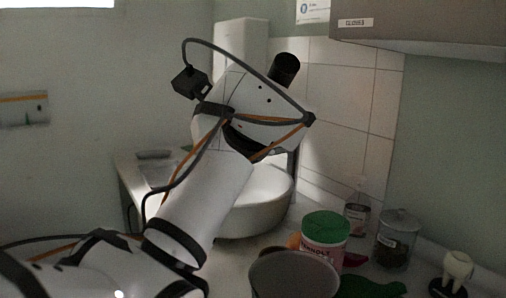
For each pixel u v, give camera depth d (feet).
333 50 3.283
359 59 3.014
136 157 5.126
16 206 4.415
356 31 1.776
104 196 5.338
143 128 5.463
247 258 2.633
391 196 2.941
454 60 2.227
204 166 1.052
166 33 5.218
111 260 0.843
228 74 1.144
